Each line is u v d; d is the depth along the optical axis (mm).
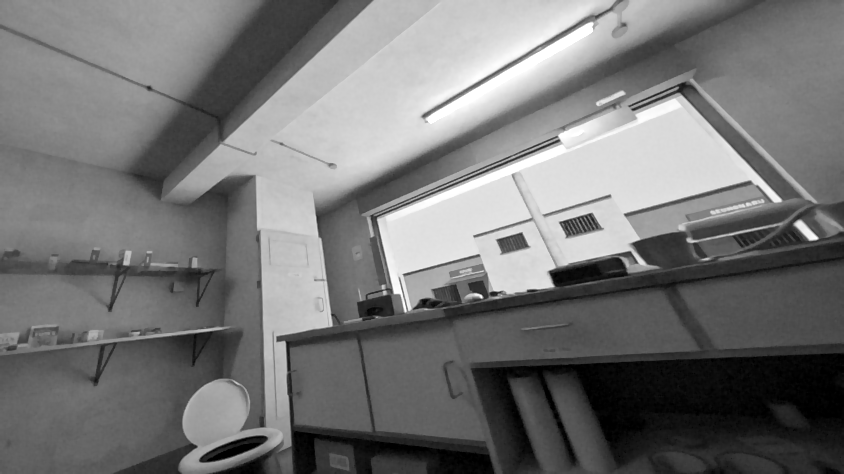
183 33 1382
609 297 564
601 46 1853
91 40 1348
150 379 1902
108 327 1858
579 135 2066
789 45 1617
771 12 1690
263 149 2318
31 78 1475
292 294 2355
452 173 2602
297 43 1510
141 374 1880
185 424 1245
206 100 1775
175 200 2455
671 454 576
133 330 1882
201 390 1357
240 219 2639
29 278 1694
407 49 1654
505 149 2351
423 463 791
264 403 1855
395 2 1196
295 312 2303
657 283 513
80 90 1581
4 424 1428
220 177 2228
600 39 1799
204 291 2278
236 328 2255
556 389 681
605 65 2019
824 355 690
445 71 1849
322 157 2554
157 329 2011
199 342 2201
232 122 1821
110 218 2113
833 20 1541
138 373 1871
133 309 1990
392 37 1343
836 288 413
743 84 1693
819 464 504
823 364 688
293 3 1332
